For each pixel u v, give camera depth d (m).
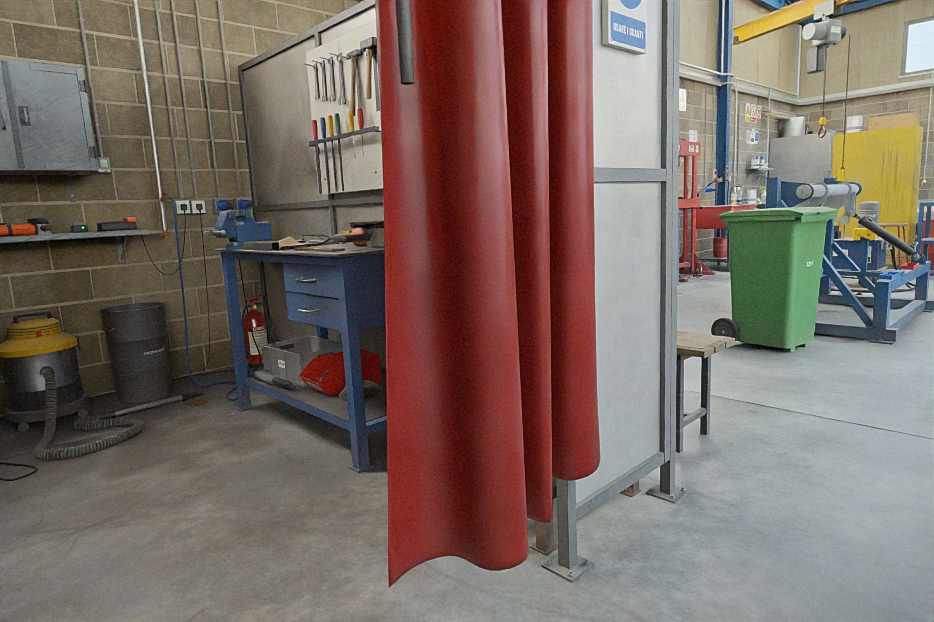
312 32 3.314
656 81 1.817
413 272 1.177
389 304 1.121
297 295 2.593
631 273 1.812
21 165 3.076
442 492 1.236
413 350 1.189
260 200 4.148
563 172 1.393
